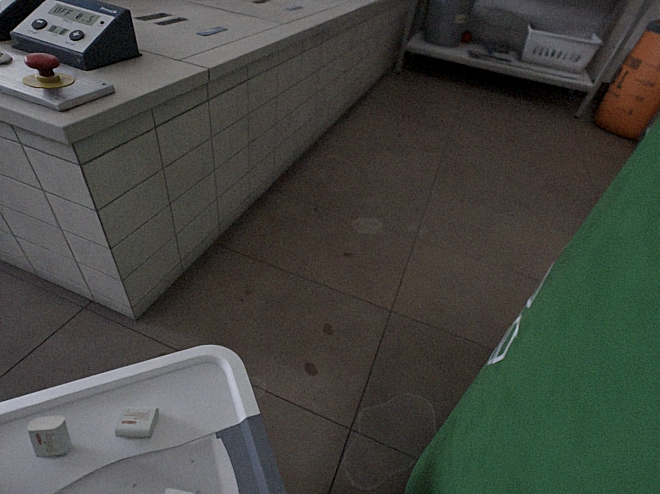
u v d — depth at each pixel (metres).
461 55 2.081
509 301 0.933
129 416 0.372
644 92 1.762
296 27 1.007
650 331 0.165
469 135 1.687
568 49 2.022
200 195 0.828
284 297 0.855
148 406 0.397
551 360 0.236
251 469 0.364
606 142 1.832
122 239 0.647
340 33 1.311
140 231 0.682
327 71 1.313
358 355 0.765
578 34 2.159
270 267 0.920
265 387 0.690
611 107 1.901
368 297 0.886
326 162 1.339
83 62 0.598
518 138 1.735
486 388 0.344
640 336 0.170
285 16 1.100
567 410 0.210
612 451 0.177
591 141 1.819
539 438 0.231
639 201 0.196
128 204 0.631
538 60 2.104
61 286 0.799
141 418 0.372
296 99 1.143
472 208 1.233
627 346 0.176
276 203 1.119
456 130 1.711
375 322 0.834
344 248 1.006
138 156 0.616
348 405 0.684
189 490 0.347
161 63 0.673
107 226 0.604
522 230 1.174
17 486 0.336
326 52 1.244
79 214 0.597
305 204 1.133
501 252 1.077
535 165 1.540
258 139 0.998
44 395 0.385
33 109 0.486
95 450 0.362
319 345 0.772
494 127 1.800
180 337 0.746
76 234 0.639
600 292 0.205
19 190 0.621
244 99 0.864
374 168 1.350
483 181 1.381
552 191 1.391
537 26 2.202
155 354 0.712
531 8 2.211
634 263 0.184
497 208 1.253
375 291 0.903
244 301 0.833
